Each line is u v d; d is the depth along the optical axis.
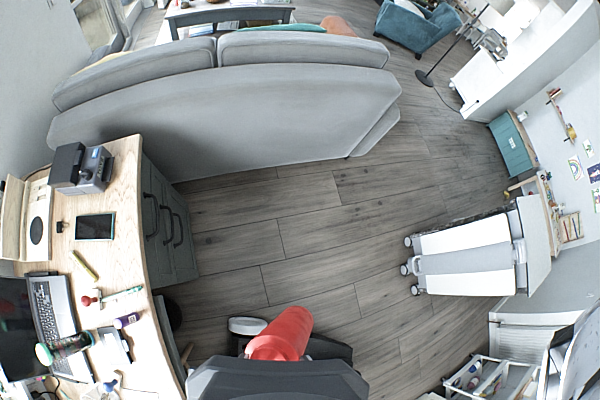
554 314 0.696
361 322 1.206
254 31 0.593
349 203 1.410
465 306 1.374
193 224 1.187
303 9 2.076
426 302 1.320
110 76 0.479
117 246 0.433
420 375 1.147
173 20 1.143
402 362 1.163
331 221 1.352
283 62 0.685
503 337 1.128
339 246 1.317
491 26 3.002
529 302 1.091
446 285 0.913
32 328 0.236
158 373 0.364
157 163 0.839
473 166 1.837
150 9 1.702
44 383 0.192
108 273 0.408
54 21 0.339
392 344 1.193
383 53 0.711
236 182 1.306
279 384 0.095
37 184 0.381
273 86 0.629
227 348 1.026
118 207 0.459
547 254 0.598
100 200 0.451
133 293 0.413
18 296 0.229
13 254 0.263
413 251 1.409
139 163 0.515
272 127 0.834
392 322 1.238
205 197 1.244
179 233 0.895
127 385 0.325
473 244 0.766
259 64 0.636
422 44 1.955
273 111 0.734
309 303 1.188
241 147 0.923
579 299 0.528
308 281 1.224
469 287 0.766
